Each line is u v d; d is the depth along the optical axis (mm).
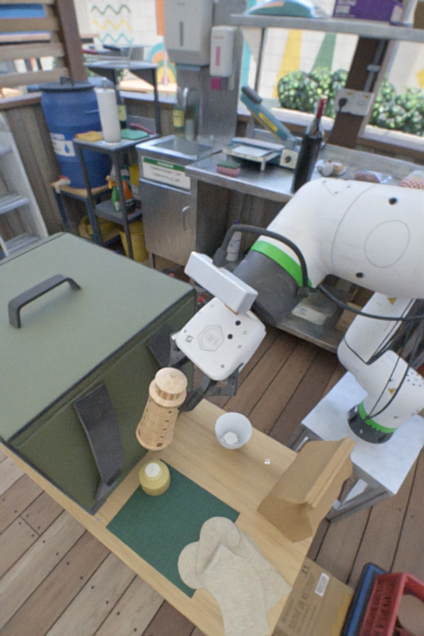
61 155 1905
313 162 1028
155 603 1034
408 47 3416
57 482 498
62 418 427
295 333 1581
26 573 1076
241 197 1742
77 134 1676
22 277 575
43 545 1136
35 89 2263
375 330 773
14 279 571
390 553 1143
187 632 985
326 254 331
